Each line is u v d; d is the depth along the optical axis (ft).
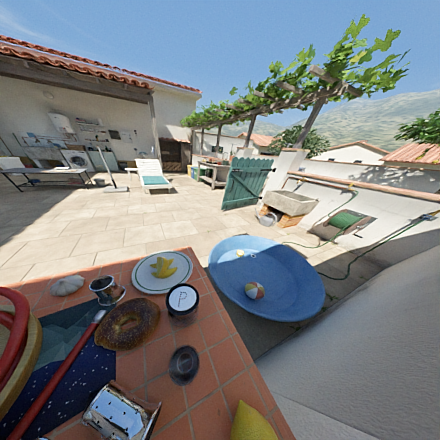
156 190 10.930
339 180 5.199
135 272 1.122
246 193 8.008
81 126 13.616
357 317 1.812
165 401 0.589
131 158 17.516
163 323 0.848
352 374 0.914
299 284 3.657
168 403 0.585
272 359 1.966
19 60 7.884
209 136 19.256
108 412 0.495
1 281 3.262
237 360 0.722
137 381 0.632
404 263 3.732
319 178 5.788
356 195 4.815
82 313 0.860
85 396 0.582
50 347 0.710
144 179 10.151
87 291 0.991
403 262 3.960
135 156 17.530
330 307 3.282
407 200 3.964
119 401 0.523
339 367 1.049
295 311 2.817
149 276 1.117
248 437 0.463
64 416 0.537
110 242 4.834
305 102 6.024
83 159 14.310
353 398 0.746
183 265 1.249
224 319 0.894
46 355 0.683
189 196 10.196
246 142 9.463
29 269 3.612
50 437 0.499
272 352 2.280
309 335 2.127
